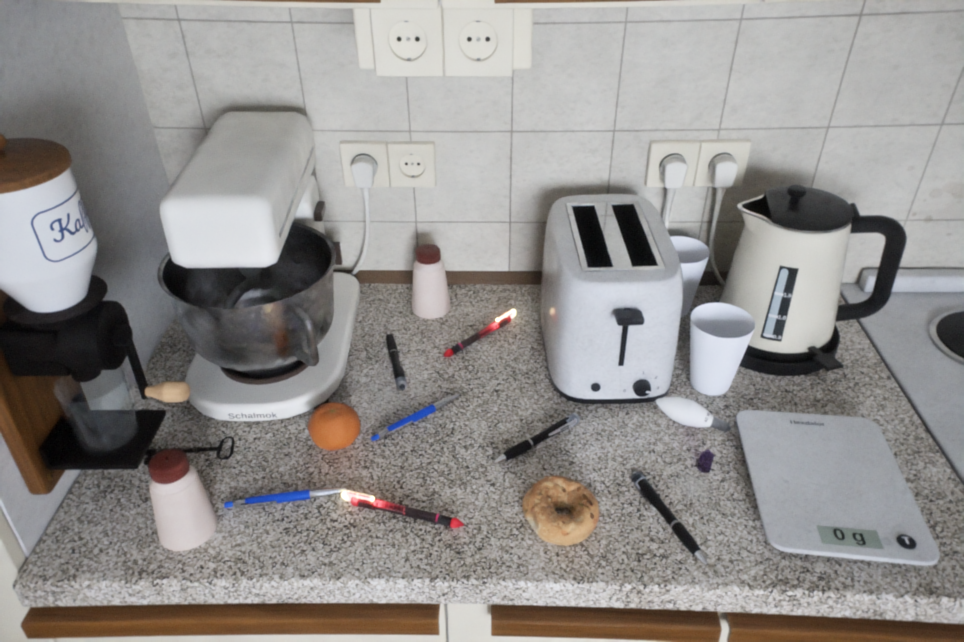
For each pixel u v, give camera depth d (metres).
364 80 1.138
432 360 1.156
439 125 1.173
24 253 0.728
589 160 1.200
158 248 1.204
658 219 1.099
